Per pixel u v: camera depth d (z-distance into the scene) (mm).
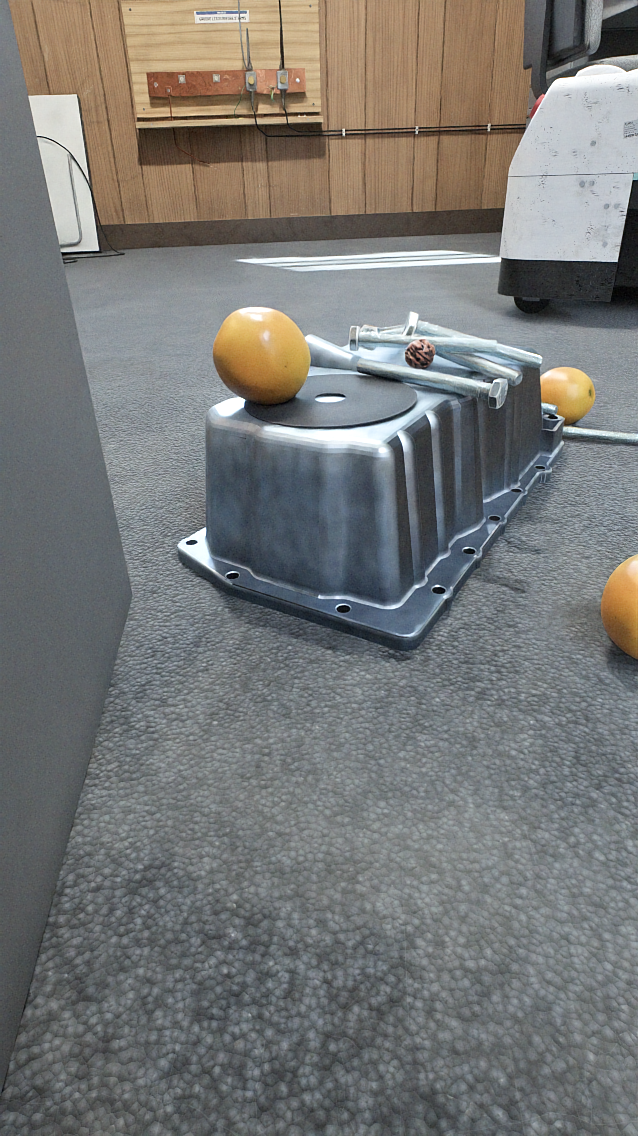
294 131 2689
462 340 528
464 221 2911
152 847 305
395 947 263
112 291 1798
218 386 963
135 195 2749
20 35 2458
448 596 455
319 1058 231
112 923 275
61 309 362
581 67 1568
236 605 474
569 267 1193
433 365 558
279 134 2689
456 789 328
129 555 542
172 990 252
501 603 465
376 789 330
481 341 526
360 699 386
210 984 253
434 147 2764
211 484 484
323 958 260
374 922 272
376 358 585
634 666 403
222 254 2525
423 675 402
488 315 1347
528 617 450
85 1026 242
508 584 486
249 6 2463
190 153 2695
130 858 301
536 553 523
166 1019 243
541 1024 238
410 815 316
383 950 262
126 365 1087
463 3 2534
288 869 293
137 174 2713
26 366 301
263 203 2808
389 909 276
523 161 1156
